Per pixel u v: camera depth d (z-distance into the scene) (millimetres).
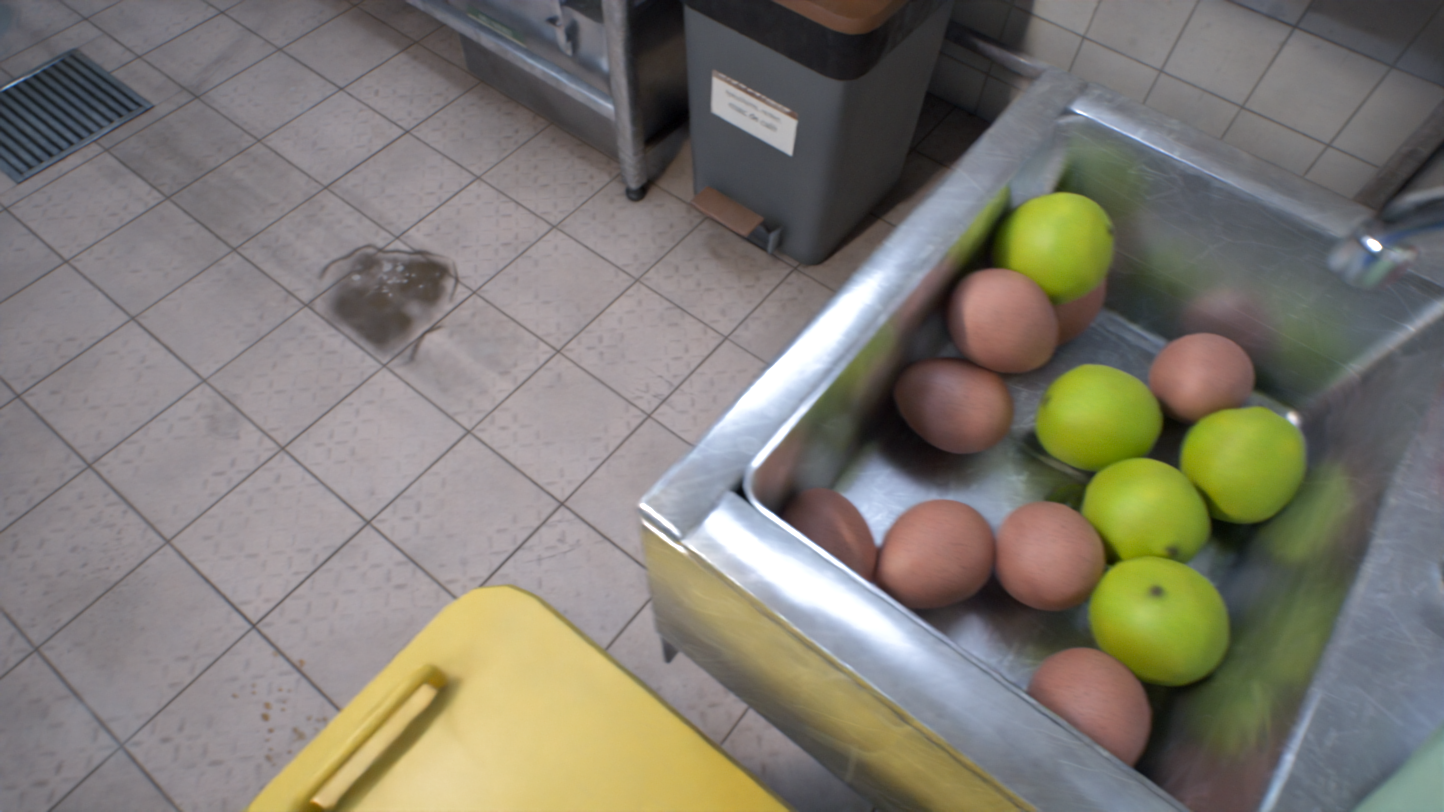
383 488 1339
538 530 1309
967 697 347
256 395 1420
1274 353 549
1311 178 1477
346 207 1641
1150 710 467
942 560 451
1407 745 341
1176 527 457
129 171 1676
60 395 1411
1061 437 508
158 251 1574
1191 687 448
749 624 400
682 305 1538
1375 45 1287
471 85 1830
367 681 1187
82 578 1253
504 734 528
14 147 1696
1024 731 341
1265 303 532
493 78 1768
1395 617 369
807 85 1257
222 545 1284
